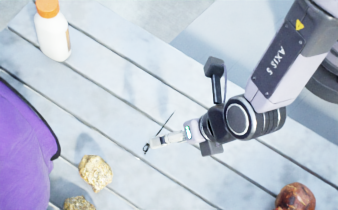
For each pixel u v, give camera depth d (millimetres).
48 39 990
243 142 1007
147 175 971
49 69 1041
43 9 926
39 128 706
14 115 654
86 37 1073
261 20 1255
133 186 962
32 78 1031
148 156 985
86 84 1033
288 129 1023
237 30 1240
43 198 789
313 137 1020
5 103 649
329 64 1119
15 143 660
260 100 723
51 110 1008
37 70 1038
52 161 885
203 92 1042
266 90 710
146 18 1881
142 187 962
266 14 1262
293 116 1165
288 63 674
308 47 650
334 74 1159
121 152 985
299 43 654
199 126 840
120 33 1081
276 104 718
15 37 1063
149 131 1004
